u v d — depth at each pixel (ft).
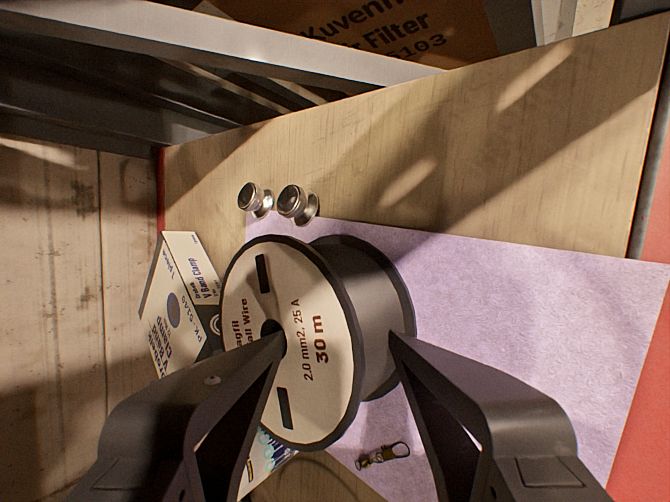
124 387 1.287
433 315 0.484
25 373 1.034
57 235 1.052
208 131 1.397
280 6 1.083
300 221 0.655
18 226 0.974
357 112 0.580
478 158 0.443
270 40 0.593
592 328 0.356
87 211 1.109
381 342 0.445
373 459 0.569
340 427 0.391
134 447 0.202
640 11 0.329
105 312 1.203
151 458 0.203
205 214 1.005
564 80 0.374
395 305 0.496
